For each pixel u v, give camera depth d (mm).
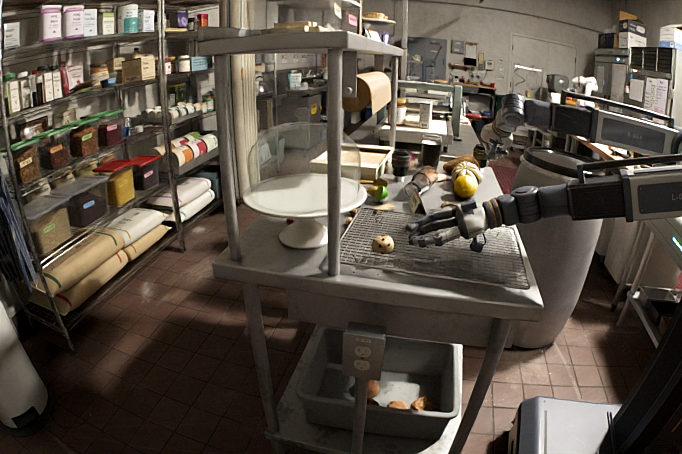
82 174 1993
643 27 3503
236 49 597
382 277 772
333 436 1136
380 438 1127
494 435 1350
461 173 1222
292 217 754
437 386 1320
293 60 5523
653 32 3970
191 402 1502
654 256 1979
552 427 1069
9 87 1085
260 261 823
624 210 585
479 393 857
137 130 2172
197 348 1818
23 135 1496
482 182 1337
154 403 1467
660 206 526
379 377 788
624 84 4055
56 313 1543
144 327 1929
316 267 804
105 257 1928
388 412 1038
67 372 1538
